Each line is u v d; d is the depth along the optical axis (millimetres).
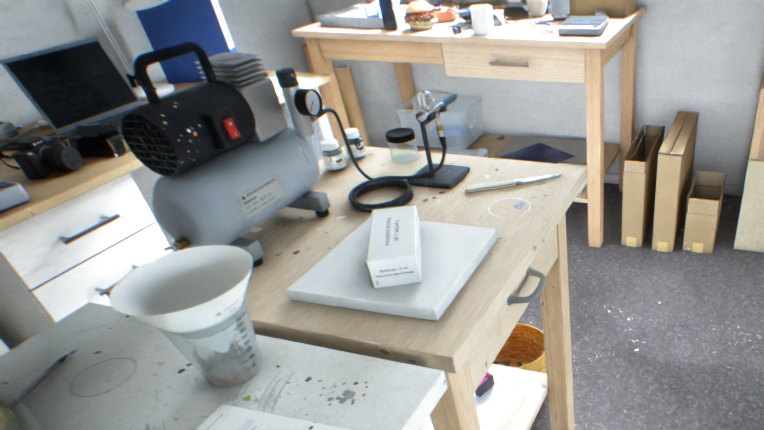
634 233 2625
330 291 815
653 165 2599
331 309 815
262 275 892
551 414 1582
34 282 1512
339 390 683
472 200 1079
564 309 1349
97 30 2147
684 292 2369
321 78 2340
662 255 2604
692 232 2557
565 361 1439
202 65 834
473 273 878
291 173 954
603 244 2698
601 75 2198
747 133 2848
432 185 1125
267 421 645
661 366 2018
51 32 2010
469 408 901
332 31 2373
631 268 2526
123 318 813
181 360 736
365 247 910
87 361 740
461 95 3167
